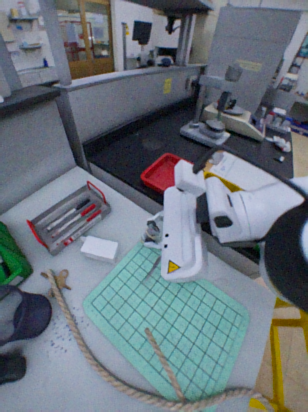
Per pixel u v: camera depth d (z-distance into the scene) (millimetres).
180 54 756
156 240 383
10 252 285
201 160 165
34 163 441
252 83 807
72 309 277
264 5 2204
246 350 228
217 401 177
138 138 681
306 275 85
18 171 412
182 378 206
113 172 522
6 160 370
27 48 1987
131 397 192
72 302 286
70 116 476
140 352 232
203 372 210
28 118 363
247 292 295
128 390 192
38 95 325
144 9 3145
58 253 354
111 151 608
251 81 804
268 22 597
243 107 921
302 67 2412
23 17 1710
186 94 987
